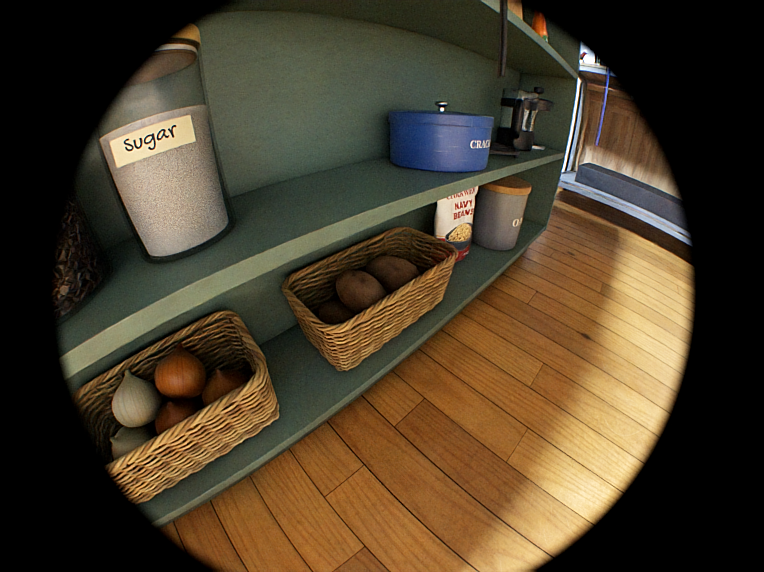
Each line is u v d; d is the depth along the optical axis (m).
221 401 0.240
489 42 0.368
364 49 0.323
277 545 0.278
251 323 0.423
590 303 0.658
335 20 0.271
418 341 0.459
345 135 0.383
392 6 0.239
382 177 0.337
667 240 1.020
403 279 0.435
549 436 0.389
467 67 0.480
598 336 0.558
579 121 1.273
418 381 0.509
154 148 0.134
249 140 0.293
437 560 0.261
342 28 0.284
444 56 0.424
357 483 0.360
